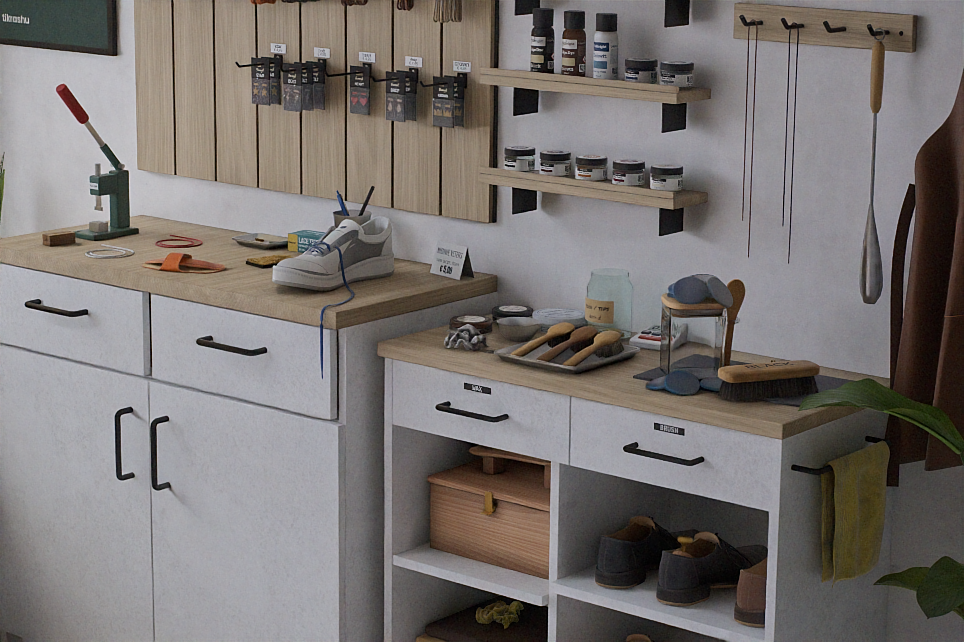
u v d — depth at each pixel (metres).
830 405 3.490
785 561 3.576
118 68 4.888
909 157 3.706
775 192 3.880
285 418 4.098
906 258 3.739
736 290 3.759
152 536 4.391
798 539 3.597
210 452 4.241
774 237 3.896
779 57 3.832
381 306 4.056
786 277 3.893
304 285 4.100
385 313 4.067
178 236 4.649
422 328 4.153
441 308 4.186
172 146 4.788
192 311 4.210
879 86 3.661
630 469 3.714
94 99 4.953
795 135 3.837
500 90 4.227
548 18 4.053
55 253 4.467
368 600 4.146
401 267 4.364
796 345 3.902
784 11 3.788
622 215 4.094
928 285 3.661
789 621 3.613
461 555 4.086
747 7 3.833
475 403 3.906
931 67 3.654
